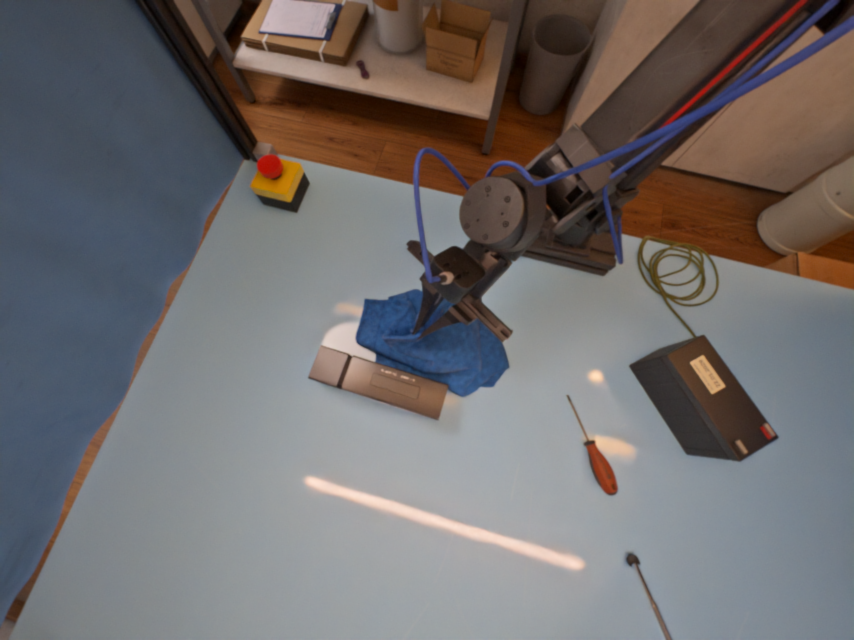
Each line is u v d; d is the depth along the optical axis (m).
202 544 0.485
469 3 1.553
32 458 0.448
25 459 0.440
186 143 0.538
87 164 0.413
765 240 1.456
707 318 0.570
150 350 0.563
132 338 0.545
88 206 0.423
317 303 0.583
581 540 0.482
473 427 0.526
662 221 1.499
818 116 1.178
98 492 0.504
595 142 0.319
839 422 0.522
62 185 0.391
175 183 0.546
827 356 0.551
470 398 0.538
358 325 0.561
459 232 0.618
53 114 0.372
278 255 0.608
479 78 1.458
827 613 0.455
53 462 0.476
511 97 1.696
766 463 0.508
